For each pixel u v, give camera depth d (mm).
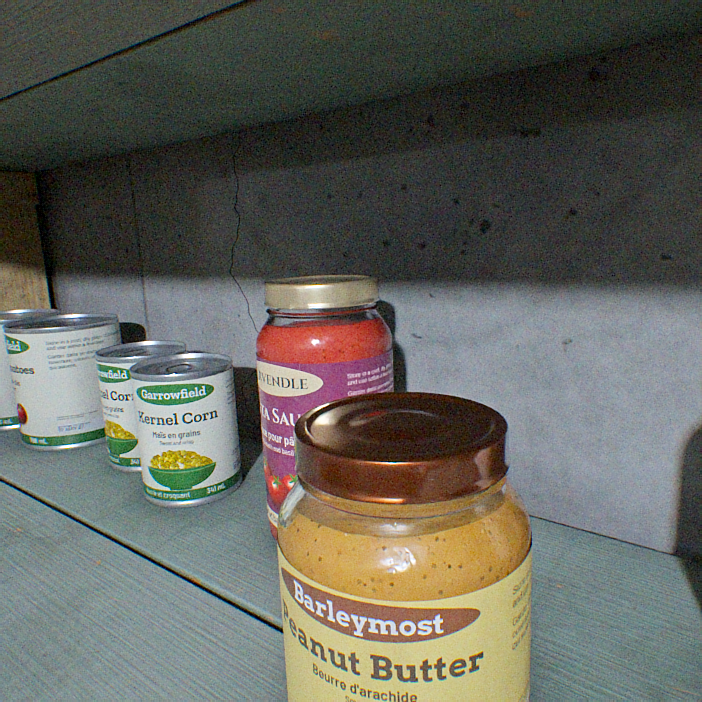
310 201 469
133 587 323
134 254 639
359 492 173
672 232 316
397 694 174
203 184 546
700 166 303
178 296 603
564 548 344
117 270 666
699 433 326
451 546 171
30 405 536
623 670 250
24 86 331
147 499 430
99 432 556
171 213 585
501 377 394
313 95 376
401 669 172
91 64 300
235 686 249
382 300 443
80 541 376
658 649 261
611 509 364
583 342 356
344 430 200
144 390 404
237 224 528
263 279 520
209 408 412
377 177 426
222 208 536
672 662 253
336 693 182
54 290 769
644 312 332
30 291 737
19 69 299
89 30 248
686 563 325
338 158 444
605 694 238
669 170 312
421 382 435
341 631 176
